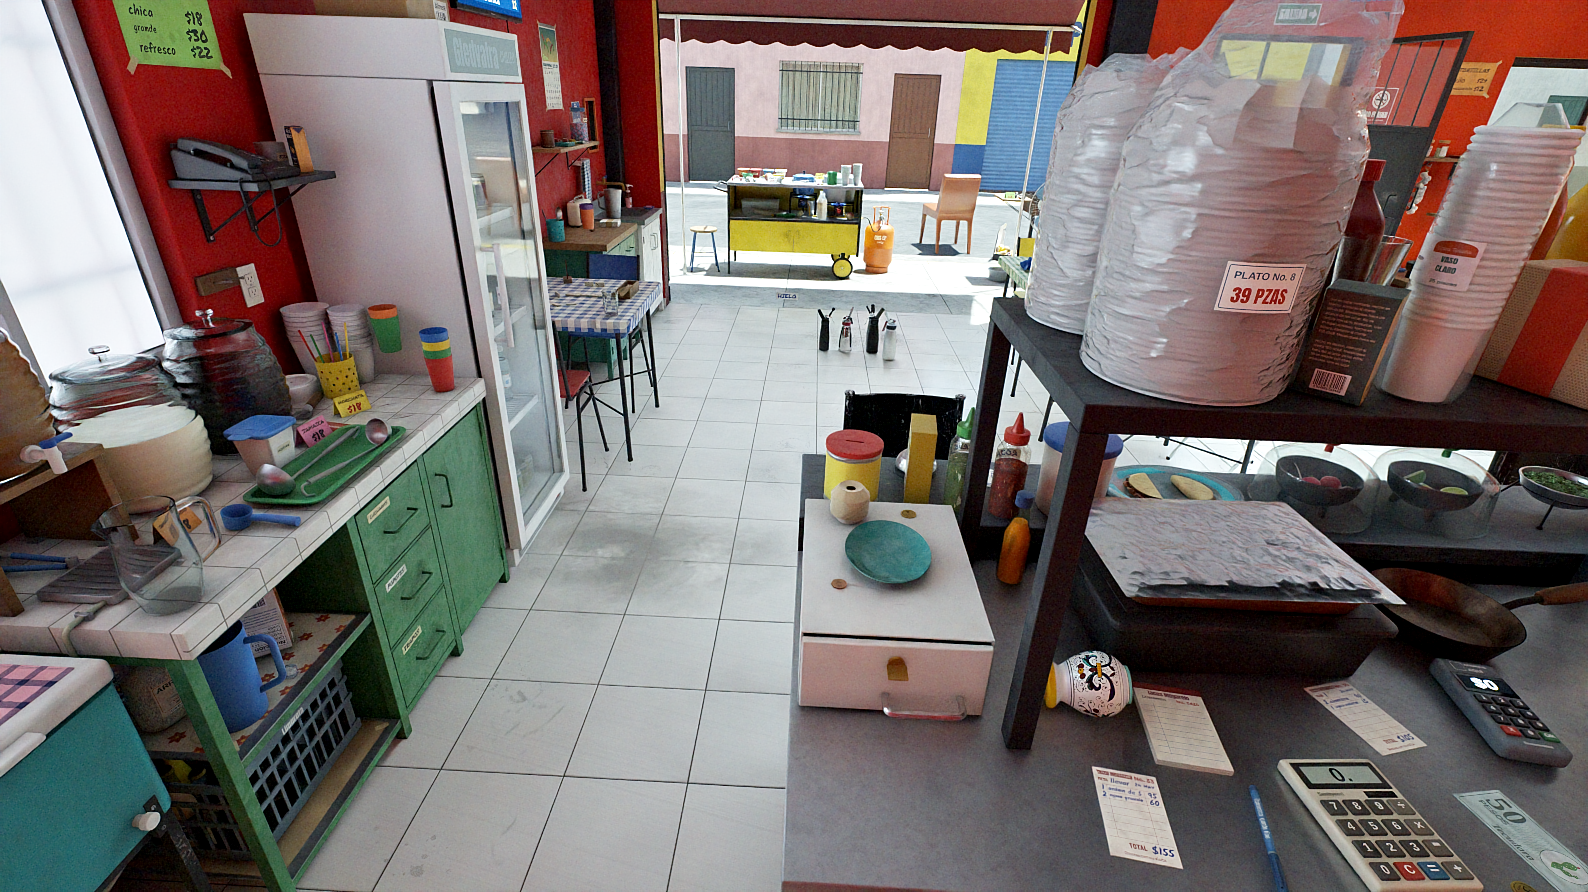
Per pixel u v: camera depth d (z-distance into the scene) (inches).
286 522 61.80
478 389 93.36
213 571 56.34
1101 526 44.39
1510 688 39.72
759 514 127.73
